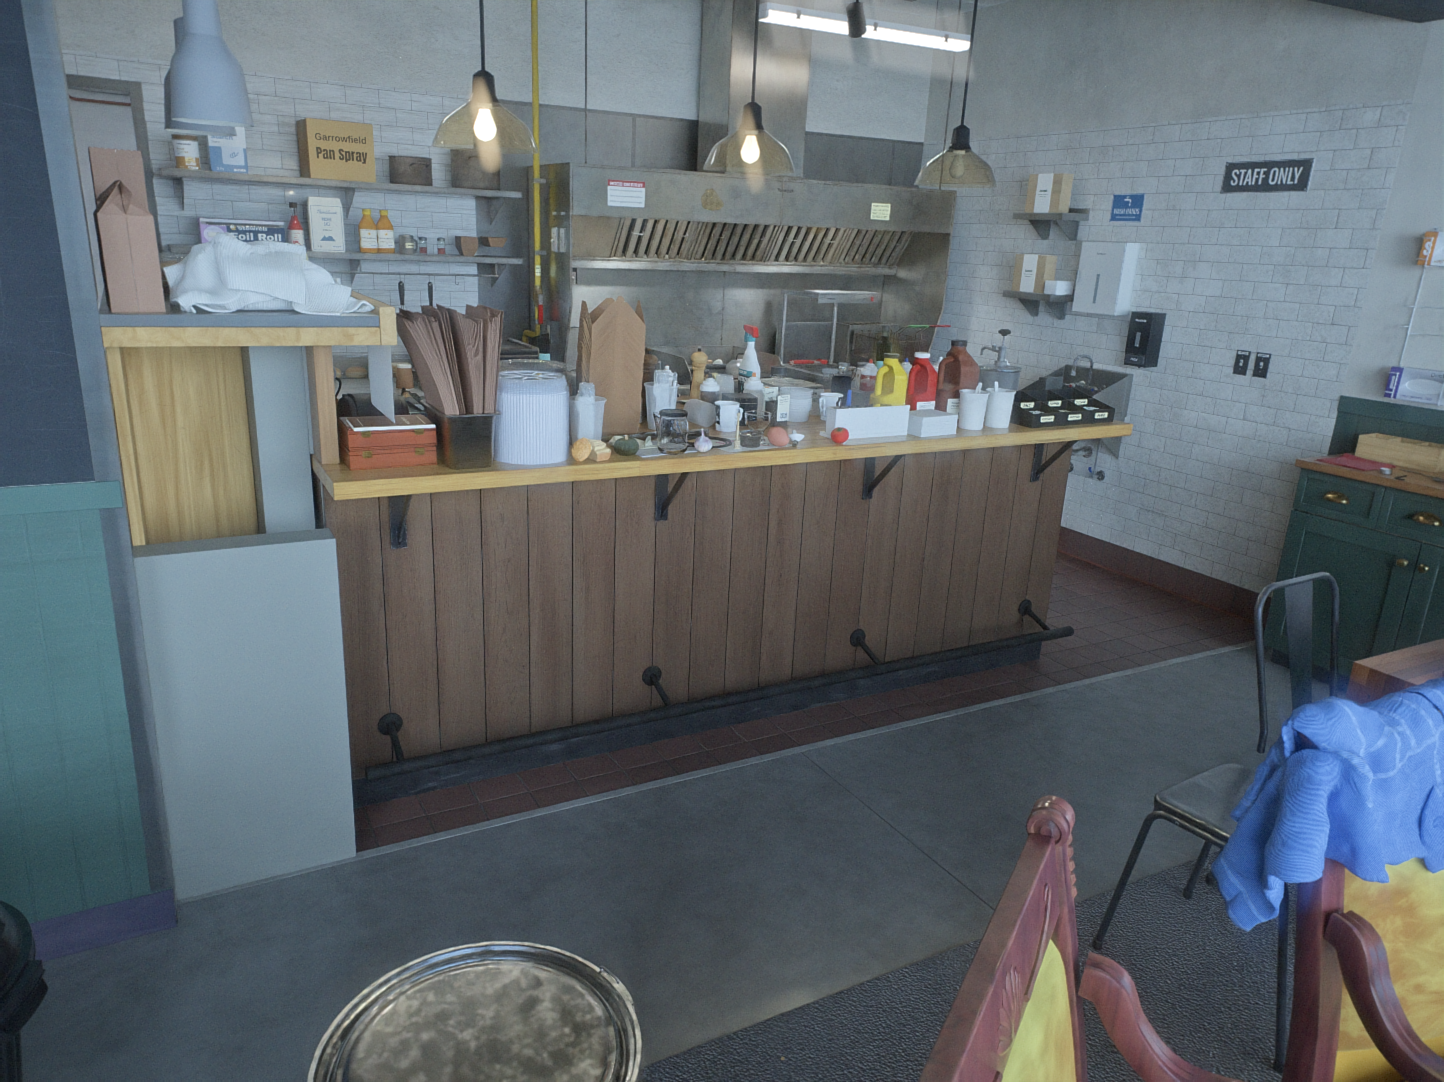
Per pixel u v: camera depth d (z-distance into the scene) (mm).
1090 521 5696
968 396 3552
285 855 2727
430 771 3136
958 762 3473
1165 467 5239
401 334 2672
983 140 6106
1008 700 3958
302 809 2713
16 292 2030
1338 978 1675
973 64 6117
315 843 2758
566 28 5314
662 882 2767
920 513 3799
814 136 6173
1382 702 1687
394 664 2975
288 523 2809
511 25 5183
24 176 1987
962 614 4057
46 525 2164
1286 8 4494
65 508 2163
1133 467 5408
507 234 5459
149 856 2456
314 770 2699
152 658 2431
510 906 2645
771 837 2993
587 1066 1330
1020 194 5895
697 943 2539
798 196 5536
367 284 5194
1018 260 5768
